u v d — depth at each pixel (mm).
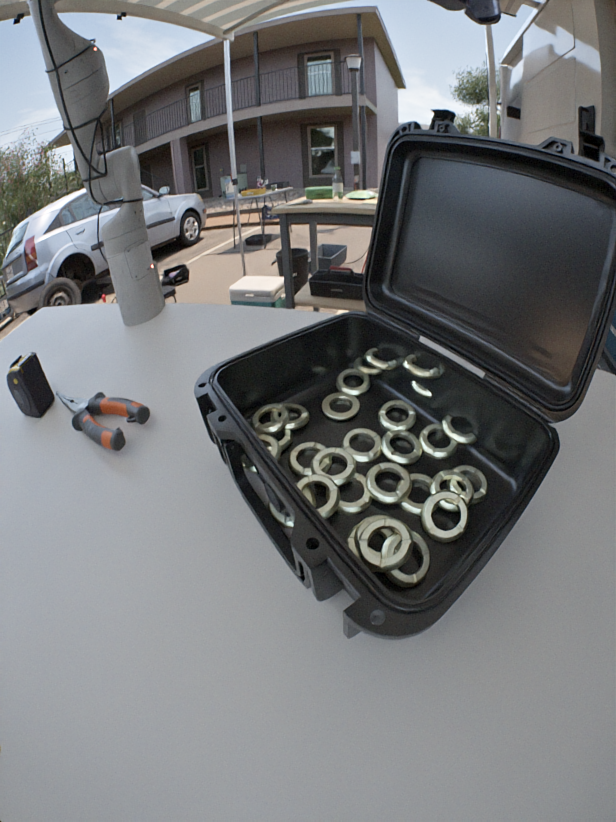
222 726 135
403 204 325
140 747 111
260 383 333
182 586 211
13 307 2793
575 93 582
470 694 142
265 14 1154
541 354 244
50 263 2585
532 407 236
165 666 162
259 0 950
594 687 111
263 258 3911
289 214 1667
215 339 488
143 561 223
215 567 225
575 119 660
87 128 282
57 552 216
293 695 155
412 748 121
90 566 212
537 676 138
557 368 234
